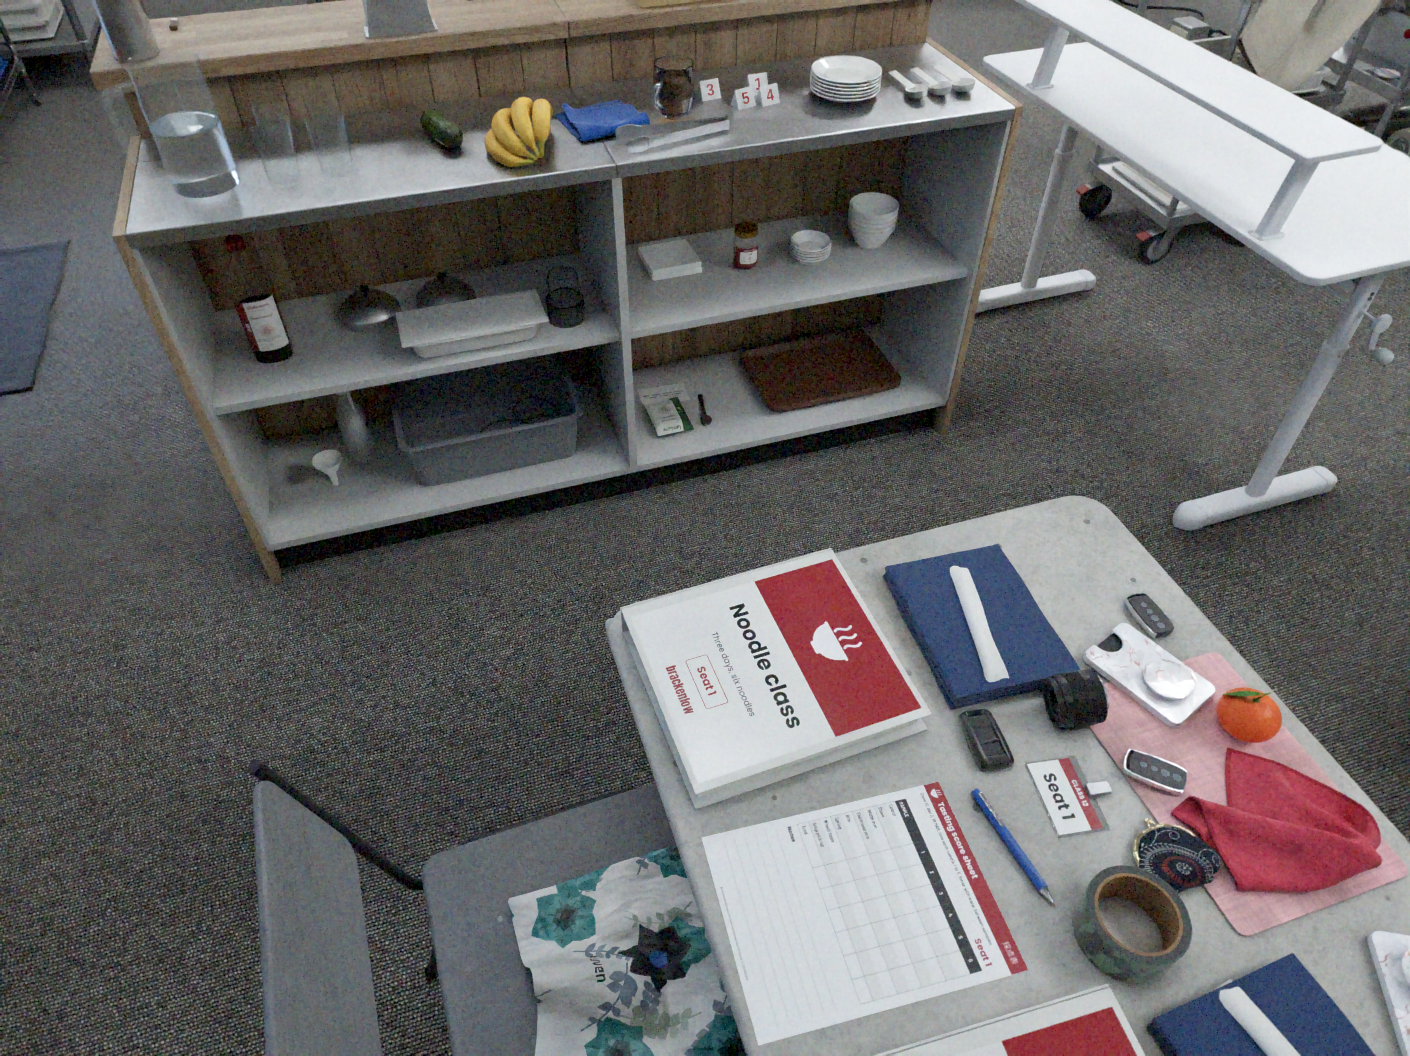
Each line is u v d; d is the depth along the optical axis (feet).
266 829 3.358
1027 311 10.303
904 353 9.089
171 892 5.851
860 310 9.276
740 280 7.638
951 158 7.626
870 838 3.498
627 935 4.185
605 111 6.631
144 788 6.339
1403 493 8.333
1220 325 10.124
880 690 3.809
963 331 8.084
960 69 7.250
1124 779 3.670
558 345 7.027
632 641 4.116
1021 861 3.411
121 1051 5.233
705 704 3.748
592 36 6.834
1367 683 6.940
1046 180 12.428
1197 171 7.054
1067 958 3.205
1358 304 6.764
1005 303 10.261
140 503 8.220
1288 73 9.541
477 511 7.939
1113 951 3.070
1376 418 9.049
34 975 5.510
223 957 5.582
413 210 7.269
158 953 5.597
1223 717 3.742
